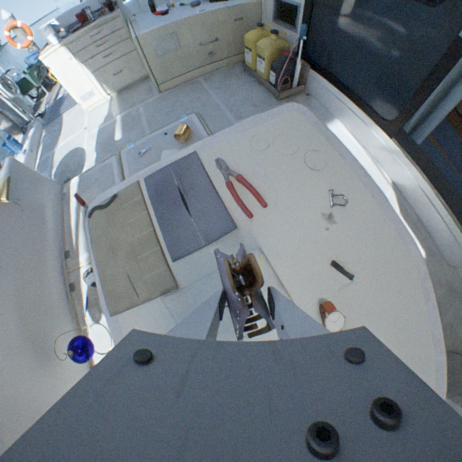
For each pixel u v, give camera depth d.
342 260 0.335
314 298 0.310
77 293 0.586
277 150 0.470
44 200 0.679
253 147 0.482
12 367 0.229
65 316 0.498
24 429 0.159
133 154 0.870
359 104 1.123
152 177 0.469
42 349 0.337
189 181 0.454
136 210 0.433
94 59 1.453
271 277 0.339
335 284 0.316
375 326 0.260
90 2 1.251
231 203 0.421
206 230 0.395
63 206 0.789
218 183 0.447
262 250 0.367
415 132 0.974
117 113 1.750
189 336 0.075
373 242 0.339
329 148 0.457
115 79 1.756
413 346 0.219
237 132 0.510
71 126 1.813
